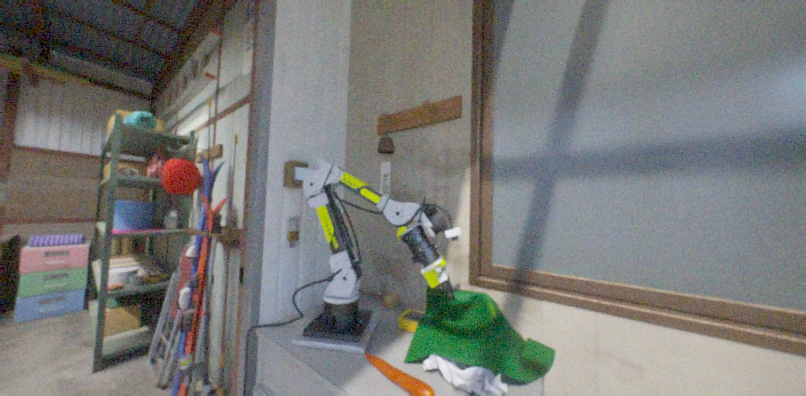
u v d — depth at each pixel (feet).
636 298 1.660
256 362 2.426
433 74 2.635
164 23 7.611
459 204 2.372
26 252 7.210
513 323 2.026
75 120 9.191
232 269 4.712
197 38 7.349
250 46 4.757
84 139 9.364
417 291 2.604
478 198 2.269
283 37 2.679
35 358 5.552
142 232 5.734
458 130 2.422
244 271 2.498
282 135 2.666
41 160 8.411
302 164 2.656
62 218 8.759
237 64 5.164
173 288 5.843
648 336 1.552
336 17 3.318
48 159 8.528
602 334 1.686
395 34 3.000
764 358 1.291
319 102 3.079
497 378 1.337
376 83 3.151
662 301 1.586
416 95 2.756
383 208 1.911
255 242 2.421
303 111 2.886
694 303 1.505
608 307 1.666
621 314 1.625
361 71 3.338
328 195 2.096
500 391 1.324
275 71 2.602
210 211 4.448
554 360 1.843
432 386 1.405
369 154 3.155
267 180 2.528
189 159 5.841
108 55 9.080
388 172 2.684
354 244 3.230
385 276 2.881
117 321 6.114
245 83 4.841
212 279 4.490
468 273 2.280
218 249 5.230
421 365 1.594
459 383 1.383
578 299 1.766
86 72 9.384
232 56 5.376
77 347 6.017
